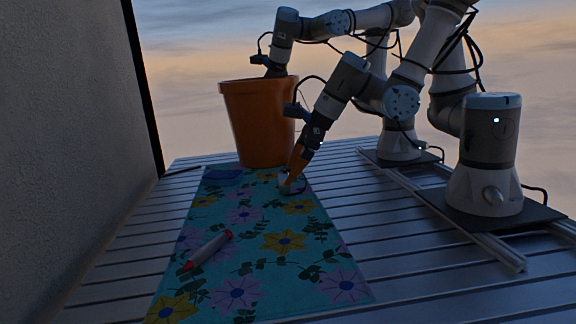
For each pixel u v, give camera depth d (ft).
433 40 1.764
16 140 1.635
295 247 1.849
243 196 2.650
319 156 3.585
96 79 2.603
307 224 2.099
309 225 2.084
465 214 1.880
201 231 2.131
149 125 3.835
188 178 3.234
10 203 1.546
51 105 1.963
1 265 1.449
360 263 1.658
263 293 1.498
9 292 1.476
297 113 2.256
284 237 1.966
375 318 1.301
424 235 1.859
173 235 2.117
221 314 1.392
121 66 3.175
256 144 3.192
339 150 3.752
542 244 1.680
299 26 2.814
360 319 1.303
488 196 1.738
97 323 1.409
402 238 1.849
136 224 2.343
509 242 1.722
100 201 2.426
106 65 2.827
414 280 1.499
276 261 1.733
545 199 2.090
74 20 2.365
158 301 1.507
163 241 2.056
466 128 1.861
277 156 3.272
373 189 2.566
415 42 1.815
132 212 3.008
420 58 1.793
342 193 2.542
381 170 2.939
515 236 1.793
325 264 1.671
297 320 1.339
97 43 2.702
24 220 1.623
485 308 1.302
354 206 2.301
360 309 1.368
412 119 2.912
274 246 1.878
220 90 3.149
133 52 3.580
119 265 1.831
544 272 1.476
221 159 3.825
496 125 1.741
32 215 1.685
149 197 2.819
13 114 1.636
